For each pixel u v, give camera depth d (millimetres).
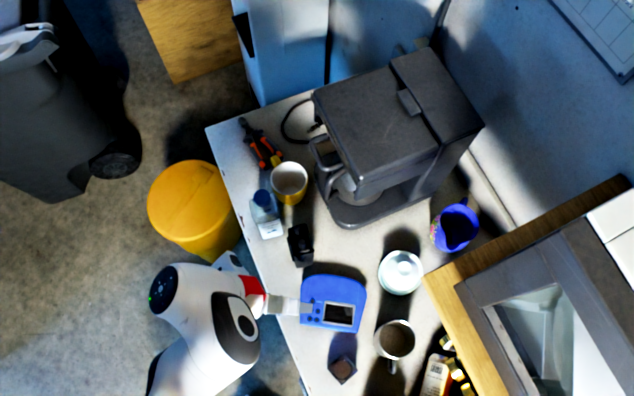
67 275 1848
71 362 1695
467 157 1018
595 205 584
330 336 918
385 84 775
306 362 894
